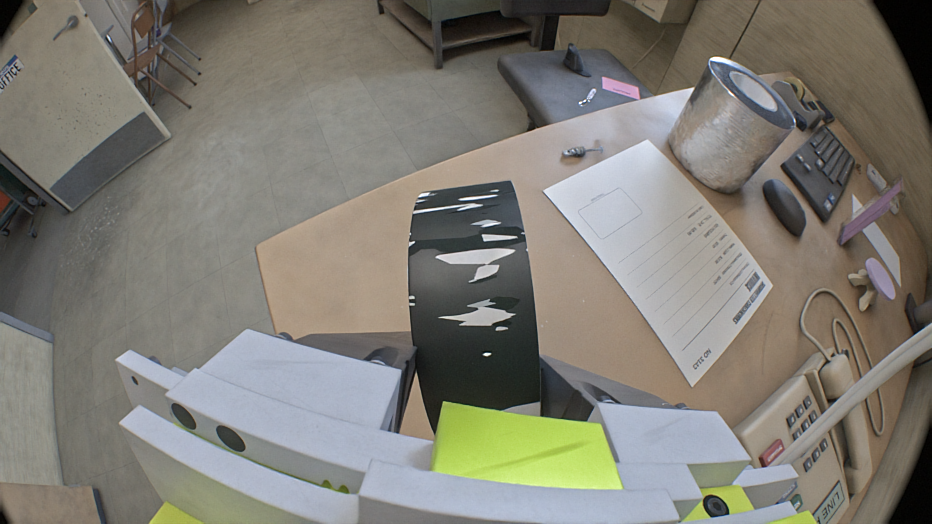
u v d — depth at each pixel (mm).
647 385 290
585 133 430
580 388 92
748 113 273
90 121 1138
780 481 57
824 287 319
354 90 1618
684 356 298
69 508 560
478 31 1669
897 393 225
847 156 426
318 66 1762
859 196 401
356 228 372
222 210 1317
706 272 336
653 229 362
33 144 927
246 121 1578
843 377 206
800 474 195
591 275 341
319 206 1295
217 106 1683
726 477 57
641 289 331
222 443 50
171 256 1230
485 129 1448
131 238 1290
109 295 1157
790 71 622
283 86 1696
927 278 344
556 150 416
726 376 286
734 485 57
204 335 1077
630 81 919
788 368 279
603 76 924
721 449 59
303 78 1714
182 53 2201
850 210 382
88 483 776
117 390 969
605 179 393
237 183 1379
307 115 1551
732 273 334
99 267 1229
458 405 52
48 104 865
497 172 400
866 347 271
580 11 876
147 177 1470
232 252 1222
